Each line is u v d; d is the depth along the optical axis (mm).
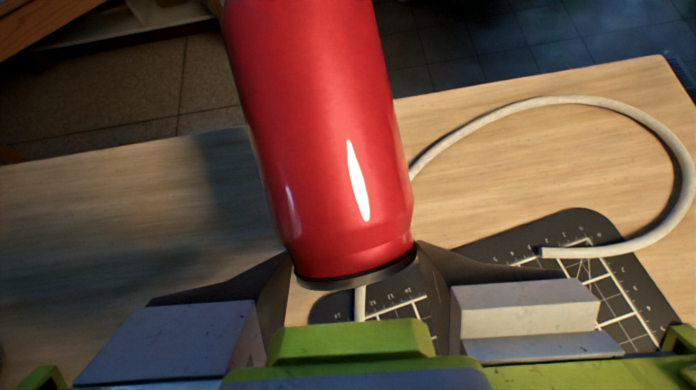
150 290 265
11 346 261
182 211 289
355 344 72
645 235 231
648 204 246
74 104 1568
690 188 240
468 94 301
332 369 70
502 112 282
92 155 325
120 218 294
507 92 297
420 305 235
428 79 1381
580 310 96
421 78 1387
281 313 141
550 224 246
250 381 68
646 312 218
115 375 85
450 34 1461
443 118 295
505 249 243
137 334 98
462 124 290
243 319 100
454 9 1514
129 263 276
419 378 66
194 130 1426
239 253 269
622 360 90
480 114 292
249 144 308
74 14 738
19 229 302
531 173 266
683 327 96
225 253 270
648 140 265
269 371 70
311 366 71
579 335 98
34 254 290
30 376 100
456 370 67
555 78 297
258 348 109
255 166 298
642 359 90
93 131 1490
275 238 270
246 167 299
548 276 111
